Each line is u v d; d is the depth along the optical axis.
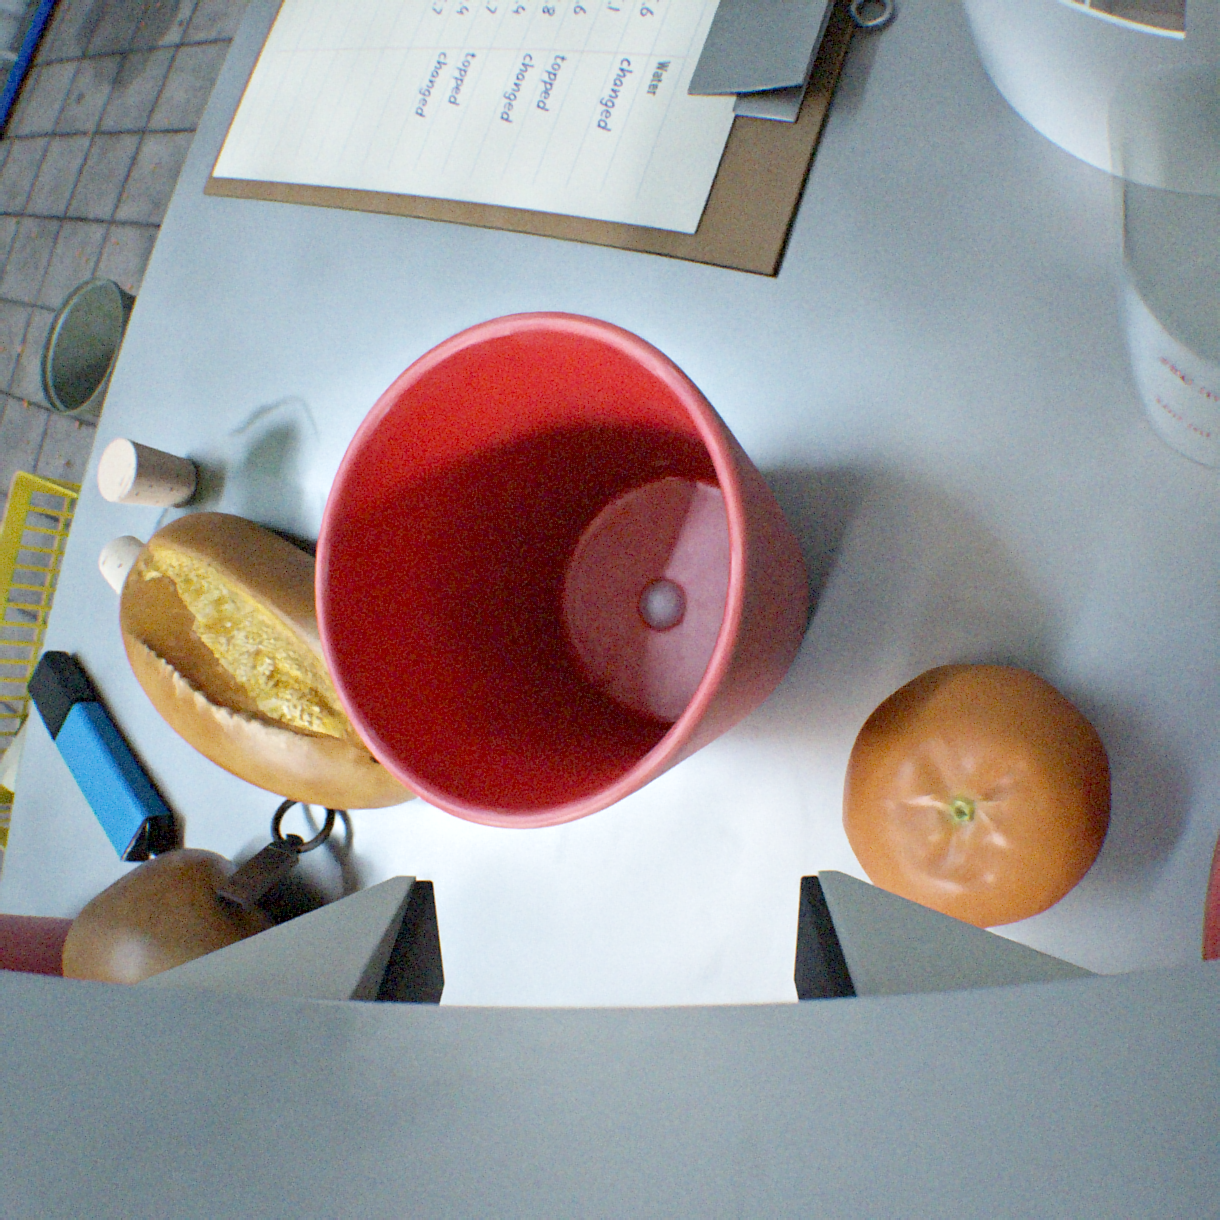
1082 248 0.250
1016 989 0.052
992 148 0.262
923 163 0.271
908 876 0.214
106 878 0.404
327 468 0.360
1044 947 0.242
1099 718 0.241
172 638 0.301
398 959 0.096
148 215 1.772
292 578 0.304
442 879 0.325
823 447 0.280
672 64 0.305
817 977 0.098
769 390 0.288
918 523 0.266
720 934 0.282
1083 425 0.248
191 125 1.745
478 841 0.320
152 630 0.303
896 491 0.270
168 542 0.318
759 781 0.281
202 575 0.308
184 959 0.294
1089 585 0.245
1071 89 0.218
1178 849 0.229
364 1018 0.052
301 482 0.365
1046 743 0.204
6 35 2.149
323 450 0.362
